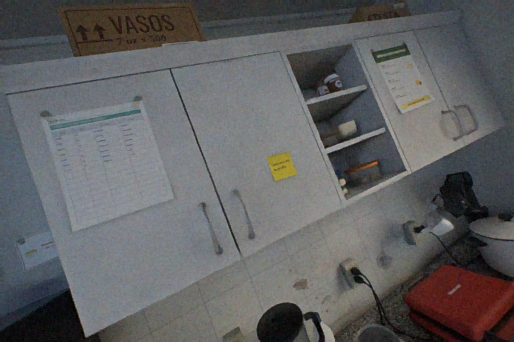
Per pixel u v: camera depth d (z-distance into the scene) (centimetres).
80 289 39.2
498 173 99.1
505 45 83.5
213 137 51.5
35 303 54.3
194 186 48.2
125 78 47.9
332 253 89.3
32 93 42.2
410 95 74.7
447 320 60.7
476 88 87.5
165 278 43.5
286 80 60.6
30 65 40.9
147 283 42.4
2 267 59.5
